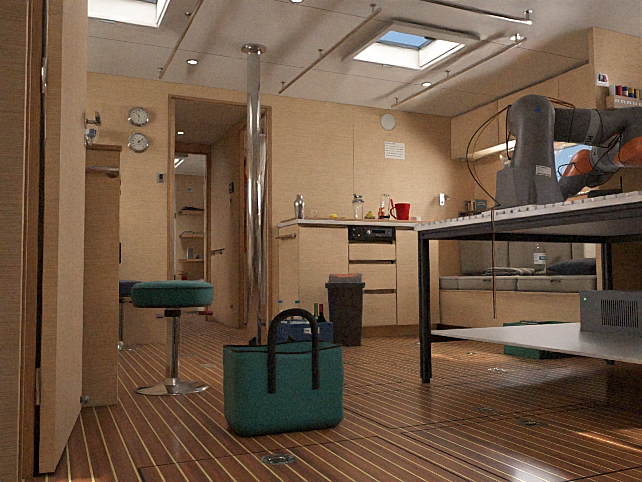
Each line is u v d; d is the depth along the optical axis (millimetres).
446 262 5587
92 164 2310
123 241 4409
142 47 3929
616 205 1799
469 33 3746
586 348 2045
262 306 6293
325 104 5162
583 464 1525
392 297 4817
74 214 1881
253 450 1672
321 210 5087
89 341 2268
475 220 2377
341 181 5182
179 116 5612
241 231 5709
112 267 2318
